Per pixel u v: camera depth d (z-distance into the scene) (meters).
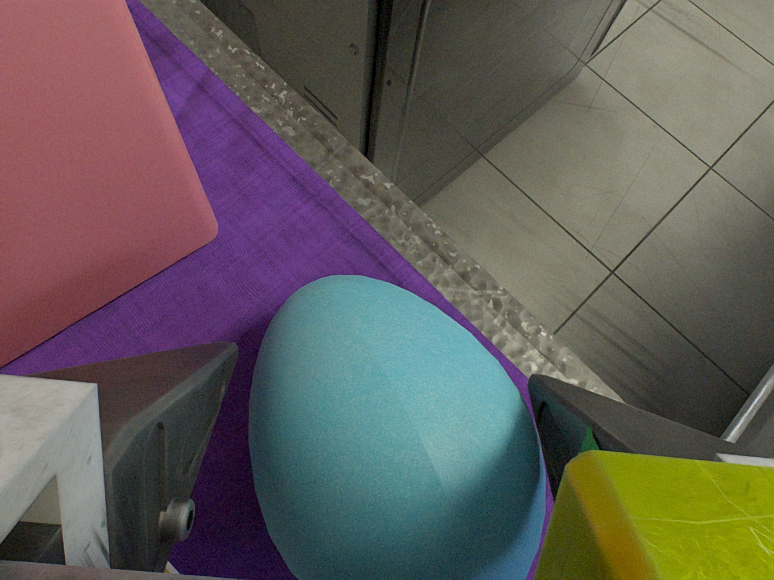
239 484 0.148
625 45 1.245
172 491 0.083
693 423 0.975
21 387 0.053
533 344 0.170
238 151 0.181
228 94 0.187
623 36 1.253
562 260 1.055
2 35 0.081
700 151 1.169
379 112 0.621
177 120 0.182
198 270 0.166
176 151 0.125
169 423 0.078
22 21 0.081
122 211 0.129
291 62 0.665
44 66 0.089
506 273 1.035
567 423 0.099
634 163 1.143
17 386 0.053
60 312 0.146
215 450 0.150
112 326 0.159
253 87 0.190
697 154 1.166
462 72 0.706
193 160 0.178
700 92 1.221
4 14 0.079
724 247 1.098
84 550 0.056
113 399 0.074
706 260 1.084
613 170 1.132
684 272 1.071
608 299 1.037
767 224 1.125
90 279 0.143
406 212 0.179
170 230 0.148
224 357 0.108
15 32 0.082
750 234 1.114
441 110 0.749
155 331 0.159
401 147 0.741
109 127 0.107
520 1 0.675
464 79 0.728
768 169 1.170
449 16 0.575
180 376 0.089
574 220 1.085
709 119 1.199
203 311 0.162
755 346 1.035
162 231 0.146
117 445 0.063
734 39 1.282
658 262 1.073
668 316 1.038
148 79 0.105
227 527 0.144
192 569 0.141
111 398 0.074
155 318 0.160
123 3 0.092
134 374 0.087
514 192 1.093
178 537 0.081
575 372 0.167
